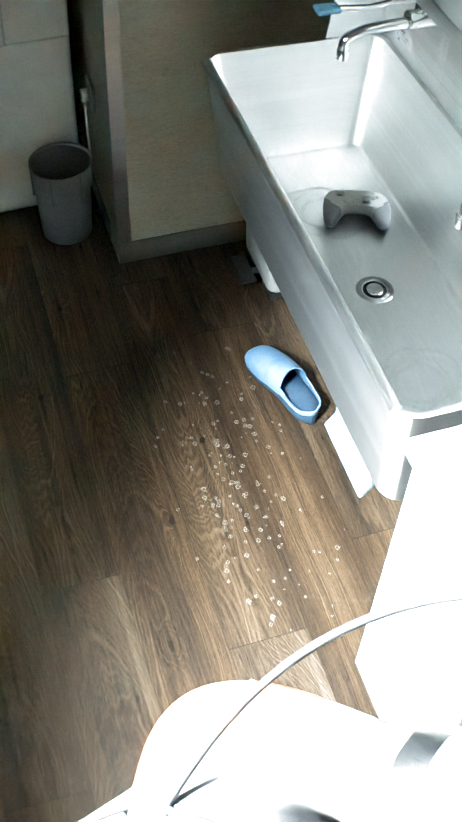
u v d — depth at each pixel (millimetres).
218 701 808
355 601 2362
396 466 1705
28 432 2627
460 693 1597
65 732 2127
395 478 1742
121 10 2384
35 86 2828
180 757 768
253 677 2231
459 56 1965
